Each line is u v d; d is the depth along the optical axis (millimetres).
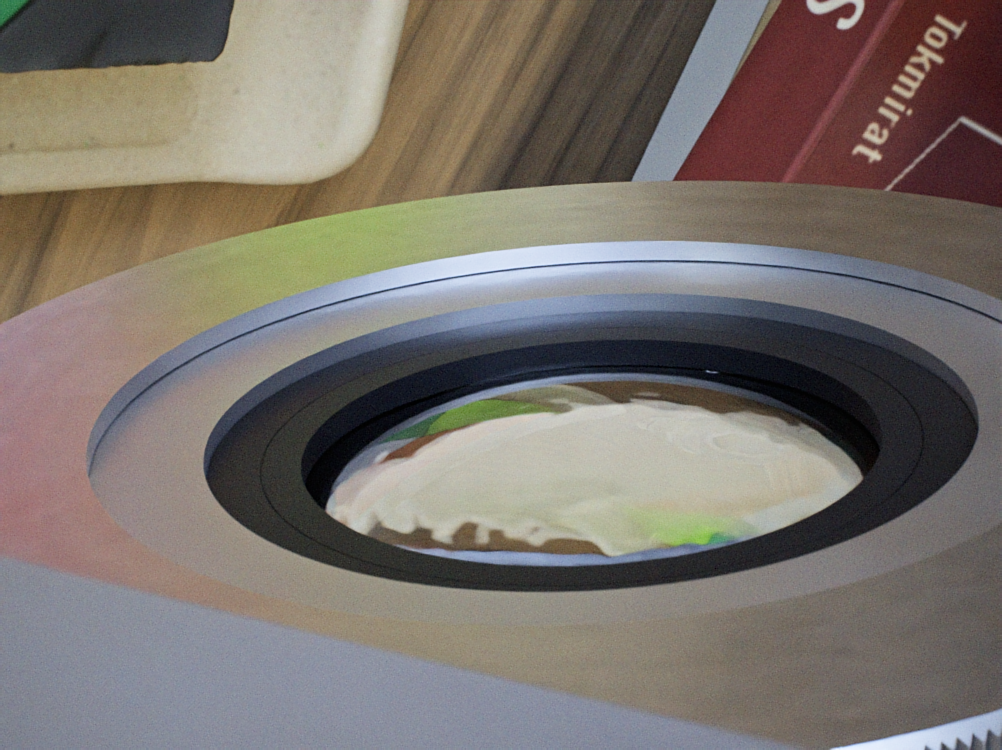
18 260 360
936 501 99
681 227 131
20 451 107
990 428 105
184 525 102
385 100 355
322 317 125
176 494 105
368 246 131
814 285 124
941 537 95
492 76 388
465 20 379
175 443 110
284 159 359
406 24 374
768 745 51
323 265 129
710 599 92
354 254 130
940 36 339
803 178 340
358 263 129
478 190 398
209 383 117
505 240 131
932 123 347
